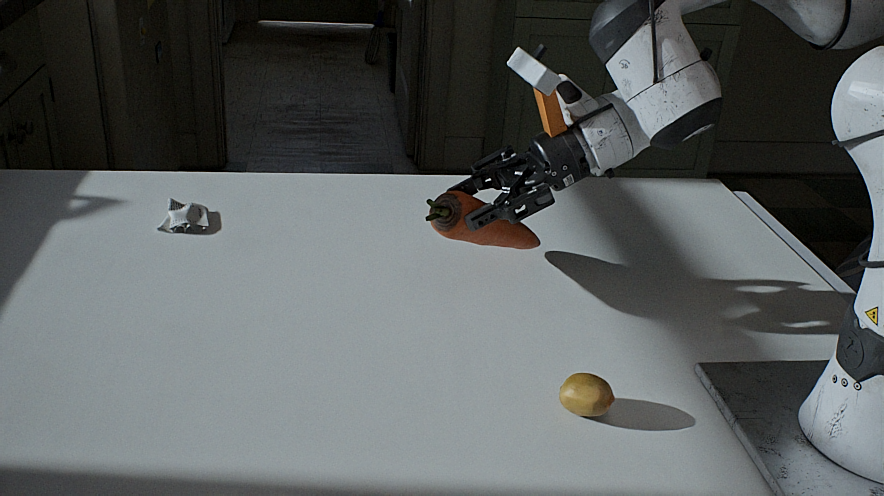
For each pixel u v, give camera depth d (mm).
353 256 1140
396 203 1305
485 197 1348
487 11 3239
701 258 1204
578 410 844
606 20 902
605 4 913
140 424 807
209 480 746
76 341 922
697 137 3239
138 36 2394
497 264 1147
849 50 3526
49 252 1095
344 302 1032
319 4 5694
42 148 2117
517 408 867
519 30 2936
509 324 1011
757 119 3620
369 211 1272
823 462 803
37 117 2081
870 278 762
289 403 850
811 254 1246
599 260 1177
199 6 3072
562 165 983
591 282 1119
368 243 1177
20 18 1943
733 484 786
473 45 3294
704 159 3280
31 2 1952
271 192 1311
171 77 2922
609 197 1382
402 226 1233
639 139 986
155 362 897
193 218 1187
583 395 838
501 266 1142
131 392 849
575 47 3001
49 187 1274
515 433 831
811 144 3701
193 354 914
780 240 1276
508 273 1126
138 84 2391
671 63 888
